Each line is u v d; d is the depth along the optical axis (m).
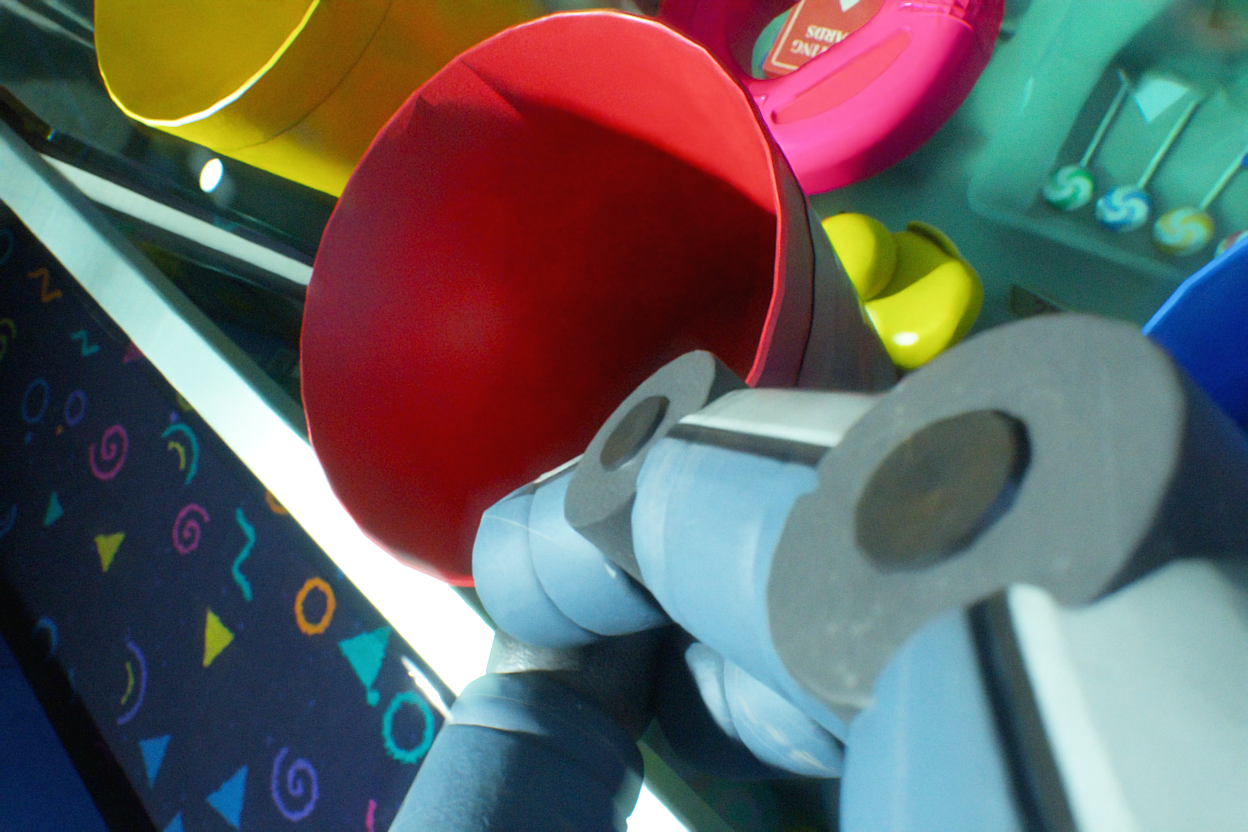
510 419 0.206
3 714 1.699
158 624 1.800
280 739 1.576
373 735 1.474
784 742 0.078
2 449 2.221
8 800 1.547
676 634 0.094
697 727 0.085
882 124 0.208
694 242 0.215
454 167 0.178
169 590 1.802
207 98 0.245
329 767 1.508
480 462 0.192
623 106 0.169
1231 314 0.105
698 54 0.135
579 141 0.180
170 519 1.843
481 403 0.200
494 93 0.167
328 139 0.212
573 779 0.080
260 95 0.194
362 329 0.177
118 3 0.233
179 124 0.201
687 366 0.067
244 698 1.639
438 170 0.177
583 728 0.082
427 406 0.186
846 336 0.155
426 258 0.185
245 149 0.214
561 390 0.222
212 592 1.737
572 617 0.075
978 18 0.202
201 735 1.678
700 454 0.053
